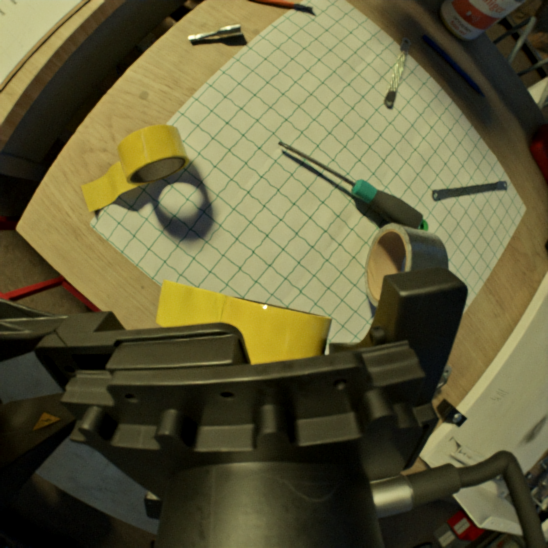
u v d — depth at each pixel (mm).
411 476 56
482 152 322
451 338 64
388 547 1726
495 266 353
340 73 284
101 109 259
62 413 101
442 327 62
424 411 76
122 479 336
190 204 290
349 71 285
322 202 306
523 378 380
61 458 319
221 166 288
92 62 305
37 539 1306
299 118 289
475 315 361
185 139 278
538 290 374
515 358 366
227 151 286
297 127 290
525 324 364
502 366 363
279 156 293
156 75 262
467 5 229
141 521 356
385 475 56
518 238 353
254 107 281
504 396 378
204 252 299
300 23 268
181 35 256
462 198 327
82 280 287
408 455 50
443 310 59
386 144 304
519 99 319
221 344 52
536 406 406
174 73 264
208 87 271
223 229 298
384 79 291
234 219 298
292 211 304
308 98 286
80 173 268
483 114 315
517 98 318
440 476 53
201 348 52
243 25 262
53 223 272
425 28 285
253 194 296
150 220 287
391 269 317
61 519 1288
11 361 288
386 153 305
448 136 312
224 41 264
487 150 323
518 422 403
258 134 286
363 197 289
